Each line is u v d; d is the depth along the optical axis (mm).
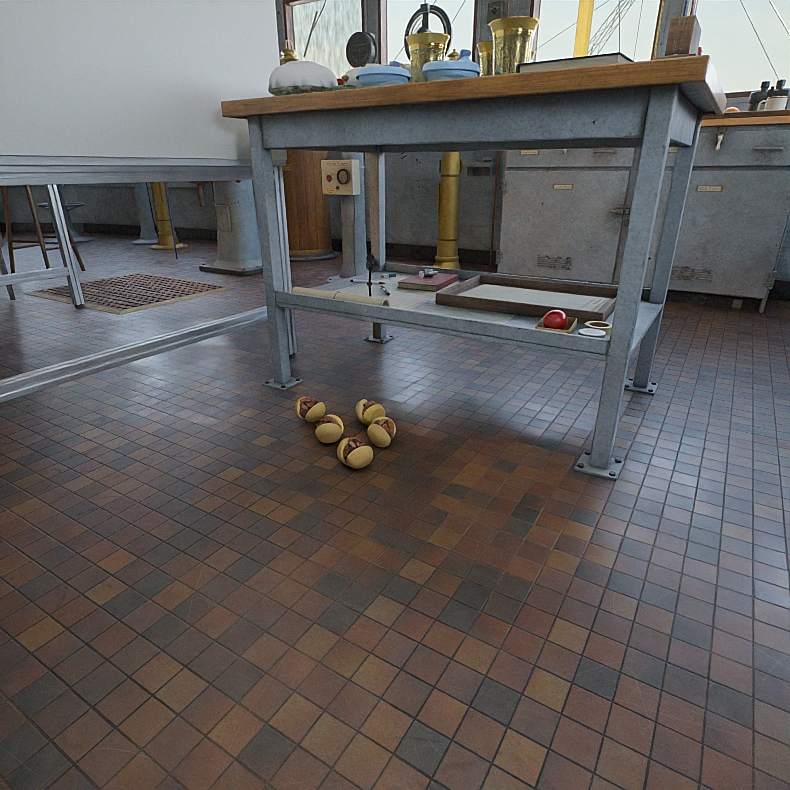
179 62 1418
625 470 1297
